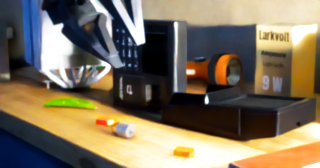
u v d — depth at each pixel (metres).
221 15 0.961
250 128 0.548
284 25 0.714
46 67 0.803
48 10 0.600
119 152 0.531
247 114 0.548
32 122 0.651
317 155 0.475
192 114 0.599
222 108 0.566
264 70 0.738
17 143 0.719
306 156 0.472
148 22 0.672
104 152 0.531
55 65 0.809
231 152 0.528
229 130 0.564
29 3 0.860
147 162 0.500
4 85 0.896
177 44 0.655
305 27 0.715
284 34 0.705
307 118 0.568
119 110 0.710
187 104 0.603
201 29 1.007
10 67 1.771
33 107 0.731
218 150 0.535
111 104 0.746
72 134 0.597
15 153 0.729
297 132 0.598
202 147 0.545
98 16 0.591
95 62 0.838
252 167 0.445
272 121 0.527
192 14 1.022
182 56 0.665
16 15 1.679
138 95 0.701
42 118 0.670
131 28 0.512
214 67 0.819
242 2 0.917
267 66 0.733
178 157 0.514
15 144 0.725
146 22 0.674
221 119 0.570
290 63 0.705
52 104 0.731
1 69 0.927
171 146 0.549
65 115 0.685
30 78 0.968
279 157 0.470
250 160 0.463
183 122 0.615
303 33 0.713
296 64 0.711
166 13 1.084
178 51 0.658
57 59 0.805
